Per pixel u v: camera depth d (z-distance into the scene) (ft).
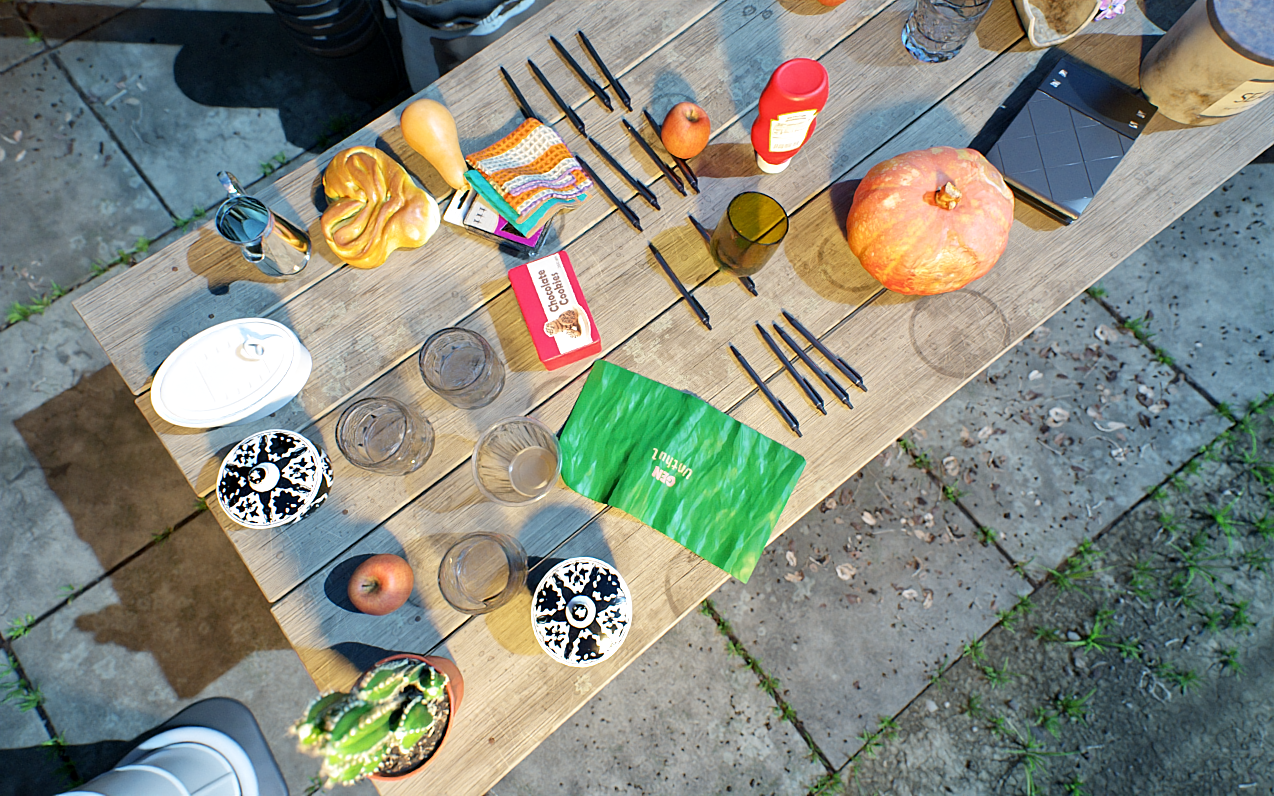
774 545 4.994
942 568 4.946
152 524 5.096
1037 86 2.922
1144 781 4.648
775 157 2.768
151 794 3.964
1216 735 4.703
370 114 5.924
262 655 4.871
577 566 2.283
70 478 5.190
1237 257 5.494
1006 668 4.815
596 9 3.105
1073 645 4.729
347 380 2.698
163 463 5.204
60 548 5.069
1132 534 5.001
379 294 2.785
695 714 4.731
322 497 2.444
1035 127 2.807
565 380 2.686
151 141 5.869
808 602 4.896
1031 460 5.128
